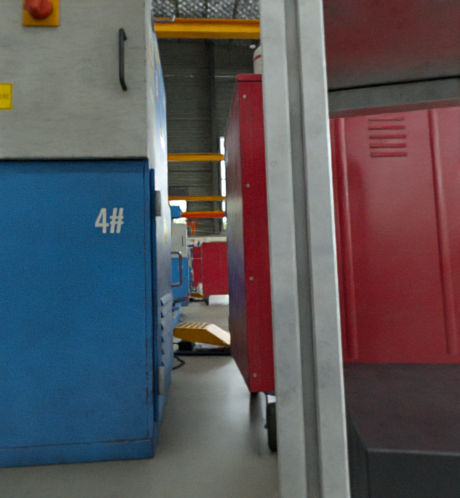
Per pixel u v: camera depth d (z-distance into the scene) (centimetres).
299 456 22.6
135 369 84.2
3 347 82.6
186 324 205.8
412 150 91.0
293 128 24.8
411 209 89.7
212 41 2552.4
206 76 2598.9
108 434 82.6
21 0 87.4
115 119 86.6
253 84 89.6
